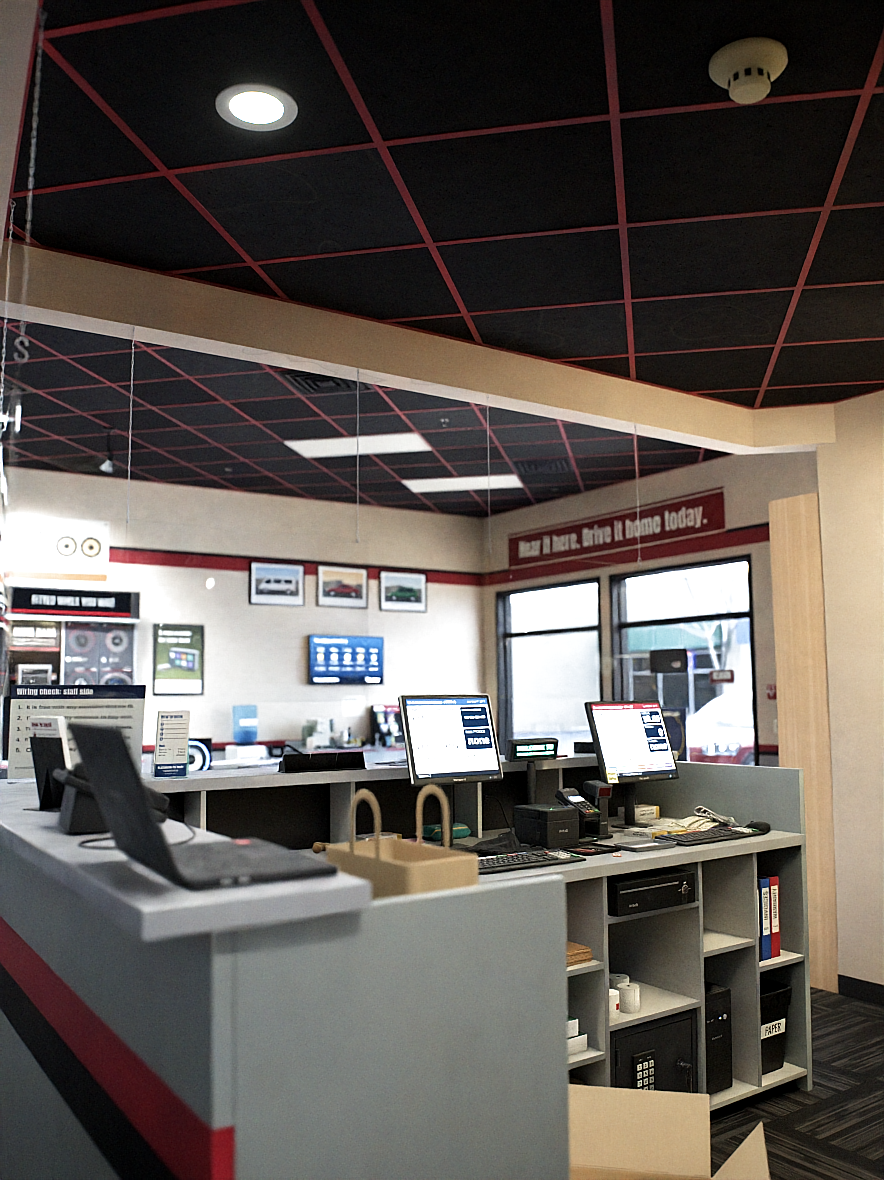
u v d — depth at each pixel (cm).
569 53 220.3
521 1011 153.4
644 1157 240.1
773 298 362.0
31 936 216.9
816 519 501.8
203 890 131.5
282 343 358.9
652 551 1022.9
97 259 322.1
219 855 149.5
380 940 140.8
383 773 348.9
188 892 130.1
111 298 324.8
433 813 380.8
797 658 507.2
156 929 120.4
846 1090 358.0
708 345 412.1
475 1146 146.4
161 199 284.6
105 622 979.1
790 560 513.8
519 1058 152.4
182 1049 134.7
